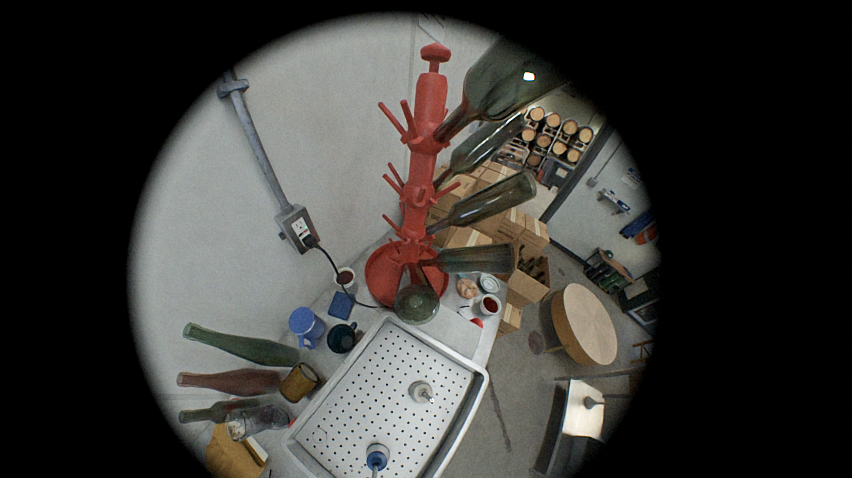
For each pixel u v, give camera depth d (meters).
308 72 0.158
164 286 0.141
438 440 0.235
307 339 0.423
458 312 0.526
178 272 0.160
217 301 0.252
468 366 0.298
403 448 0.227
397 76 0.293
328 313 0.506
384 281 0.595
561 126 2.983
